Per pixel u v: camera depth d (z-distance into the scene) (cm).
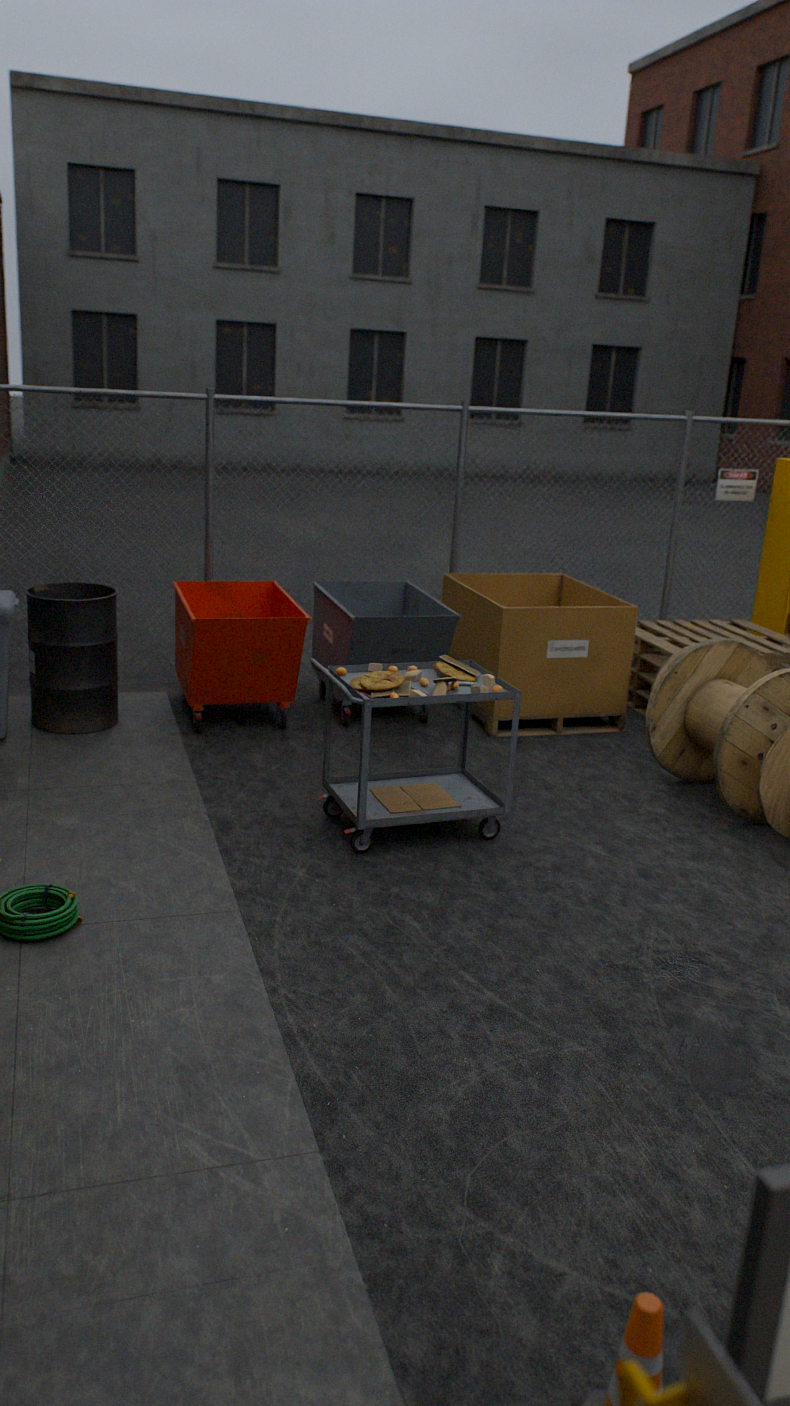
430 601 761.0
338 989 433.6
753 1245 158.7
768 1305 160.8
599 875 545.6
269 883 517.9
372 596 809.3
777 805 588.3
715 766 597.8
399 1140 351.3
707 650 652.7
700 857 572.9
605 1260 308.6
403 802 576.4
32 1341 273.8
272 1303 288.4
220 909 491.0
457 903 508.8
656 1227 321.6
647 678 801.1
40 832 558.6
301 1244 308.0
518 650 728.2
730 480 882.1
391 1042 401.7
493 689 557.2
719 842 593.0
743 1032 420.5
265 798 617.6
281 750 694.8
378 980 441.5
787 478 865.1
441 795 588.8
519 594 846.4
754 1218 158.3
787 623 913.5
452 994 434.6
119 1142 343.6
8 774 631.4
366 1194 327.8
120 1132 348.0
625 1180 339.6
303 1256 304.0
